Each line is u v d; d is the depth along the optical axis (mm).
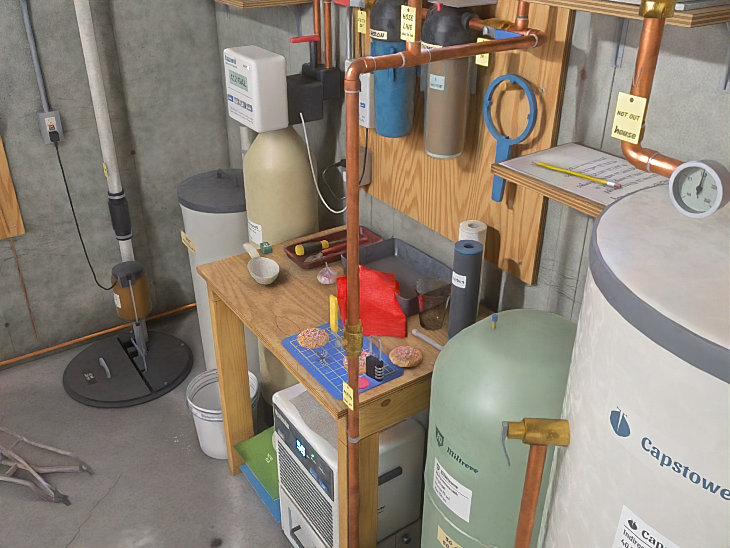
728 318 642
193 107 2846
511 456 1220
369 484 1582
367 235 2115
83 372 2796
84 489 2280
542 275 1604
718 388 623
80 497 2250
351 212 1180
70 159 2654
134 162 2800
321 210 2436
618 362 728
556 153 1337
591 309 790
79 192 2724
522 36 1246
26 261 2717
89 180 2727
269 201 2072
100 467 2367
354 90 1077
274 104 1926
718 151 1171
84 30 2355
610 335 739
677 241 782
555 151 1347
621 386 729
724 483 651
